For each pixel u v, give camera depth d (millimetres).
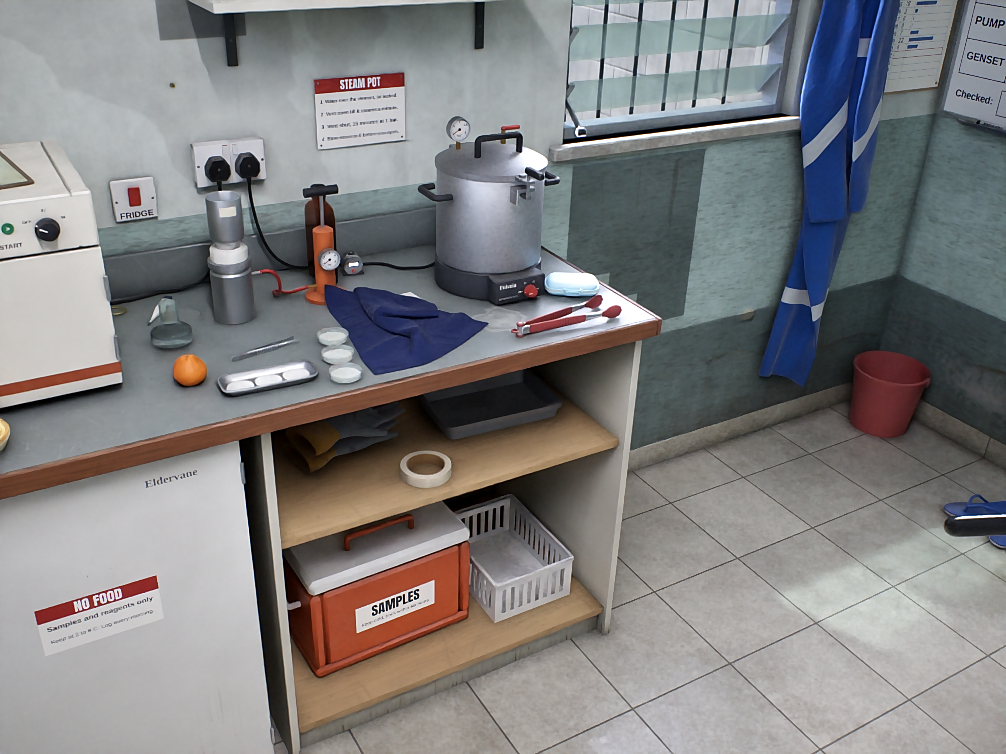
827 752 2164
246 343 1862
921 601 2622
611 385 2190
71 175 1582
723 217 2860
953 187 3161
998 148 2997
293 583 2167
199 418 1615
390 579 2176
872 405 3324
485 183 1957
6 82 1767
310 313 1991
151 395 1676
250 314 1948
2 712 1659
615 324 1994
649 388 3013
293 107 2061
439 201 1978
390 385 1741
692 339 3018
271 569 1858
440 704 2251
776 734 2205
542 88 2355
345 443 2092
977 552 2819
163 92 1914
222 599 1797
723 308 3030
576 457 2163
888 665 2407
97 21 1801
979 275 3148
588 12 3984
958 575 2724
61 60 1798
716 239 2884
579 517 2444
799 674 2371
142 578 1689
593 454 2321
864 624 2535
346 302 2036
